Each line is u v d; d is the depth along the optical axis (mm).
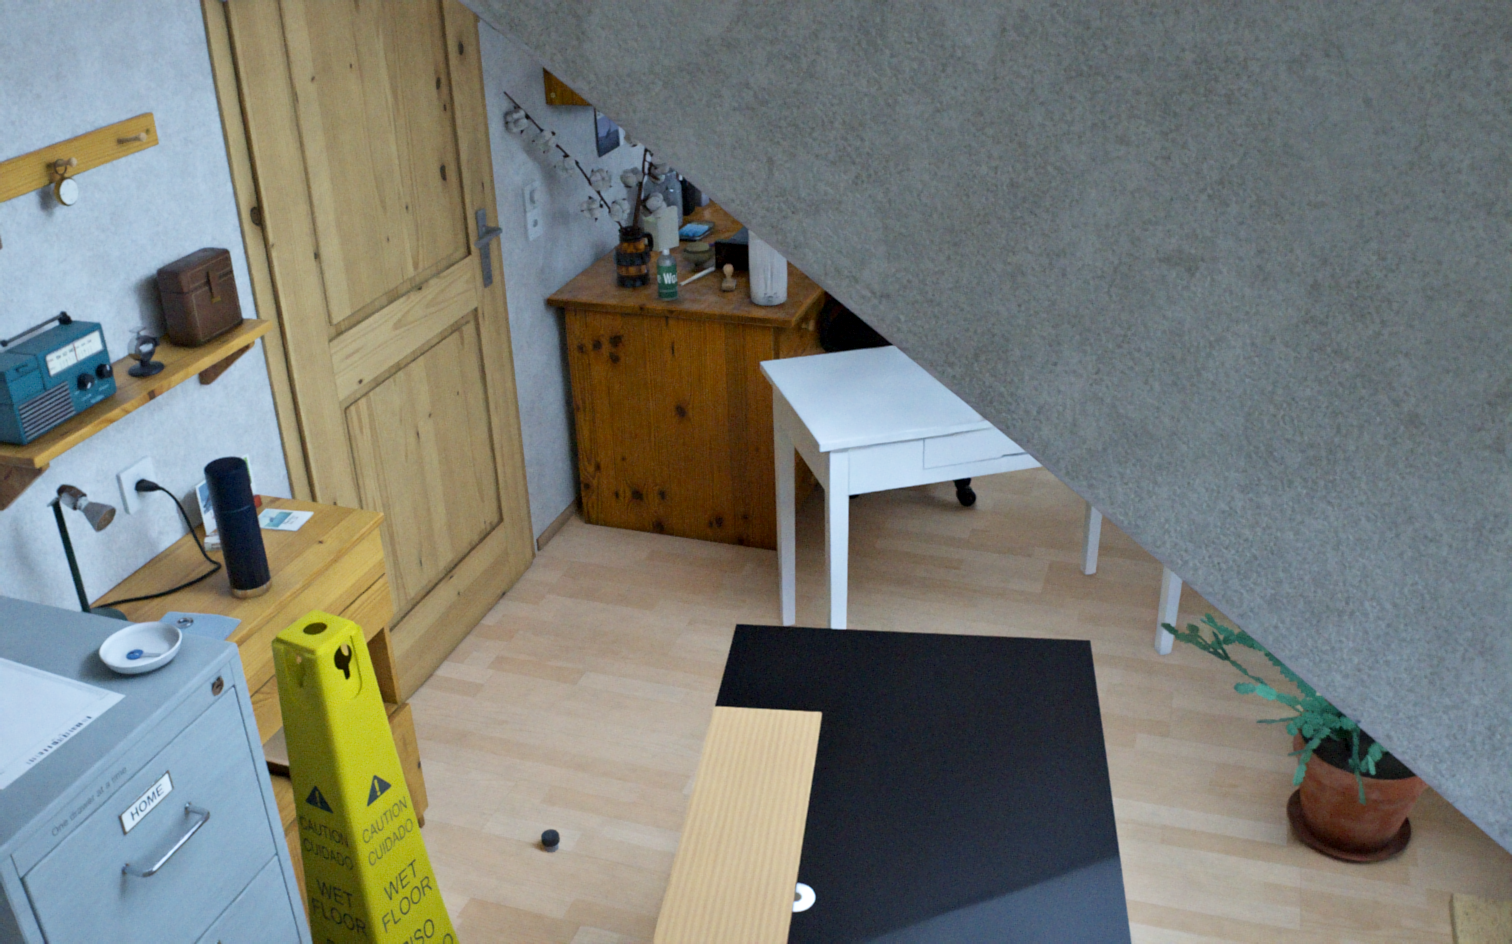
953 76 915
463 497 3664
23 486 2157
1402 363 900
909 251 980
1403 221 860
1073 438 1003
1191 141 883
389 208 3160
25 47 2144
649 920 2811
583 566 4101
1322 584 989
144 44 2394
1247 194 886
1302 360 922
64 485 2201
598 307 3935
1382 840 2863
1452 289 868
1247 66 850
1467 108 817
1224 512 989
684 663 3636
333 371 3032
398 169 3173
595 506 4291
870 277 999
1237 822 3003
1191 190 897
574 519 4364
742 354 3886
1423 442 918
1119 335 957
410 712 2934
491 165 3605
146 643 1884
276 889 2046
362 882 2239
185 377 2379
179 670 1834
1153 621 3735
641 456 4151
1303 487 961
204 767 1854
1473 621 962
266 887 2021
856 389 3287
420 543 3483
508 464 3879
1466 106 817
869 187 969
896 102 935
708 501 4145
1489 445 904
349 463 3154
